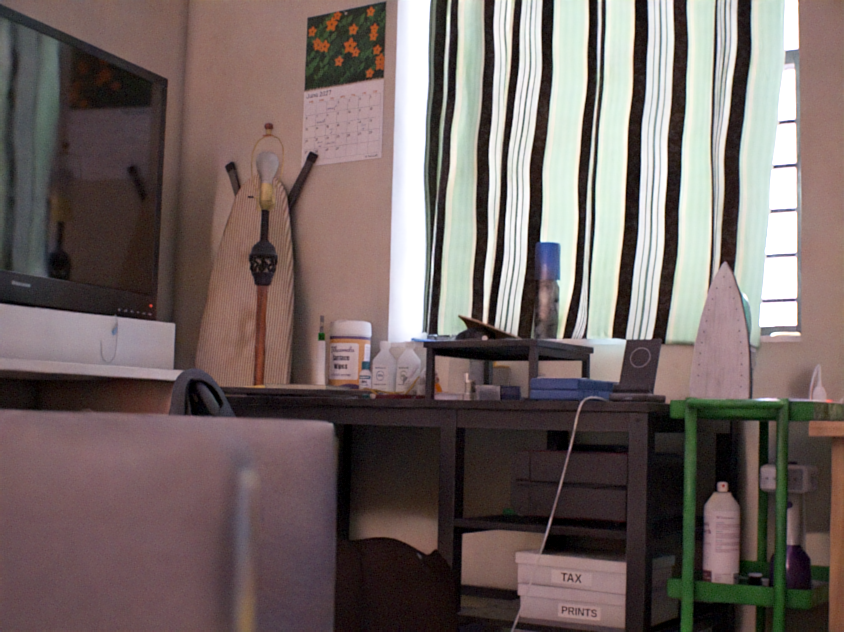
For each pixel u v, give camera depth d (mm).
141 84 3161
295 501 952
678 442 2732
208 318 3438
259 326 3066
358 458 3229
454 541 2425
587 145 3014
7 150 2693
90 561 322
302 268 3389
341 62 3369
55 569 321
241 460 338
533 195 3023
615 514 2282
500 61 3220
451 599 2389
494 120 3202
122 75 3085
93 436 333
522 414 2360
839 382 2539
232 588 329
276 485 949
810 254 2596
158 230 3228
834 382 2545
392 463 3166
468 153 3160
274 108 3496
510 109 3067
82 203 2939
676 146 2845
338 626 2270
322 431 982
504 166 3060
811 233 2598
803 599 2046
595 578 2306
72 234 2904
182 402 2355
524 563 2400
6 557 320
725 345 2196
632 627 2191
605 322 2813
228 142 3588
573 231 3013
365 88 3313
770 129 2690
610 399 2279
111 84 3043
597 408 2260
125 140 3098
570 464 2343
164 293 3628
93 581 321
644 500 2199
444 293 3130
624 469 2279
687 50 2867
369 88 3305
